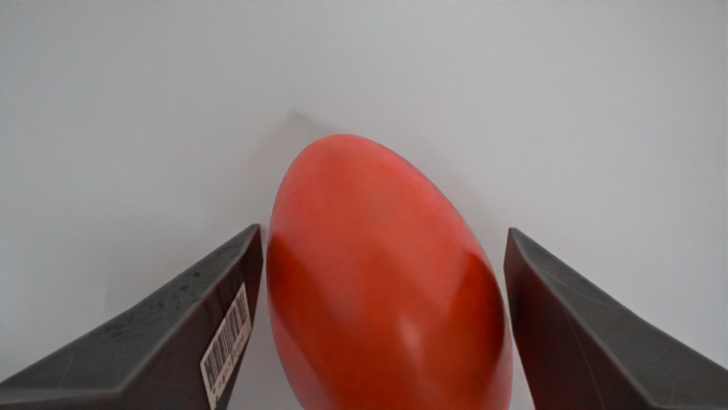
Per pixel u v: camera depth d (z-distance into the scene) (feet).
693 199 0.545
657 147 0.550
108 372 0.252
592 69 0.557
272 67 0.534
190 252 0.505
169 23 0.533
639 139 0.550
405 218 0.372
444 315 0.351
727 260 0.539
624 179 0.543
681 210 0.543
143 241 0.503
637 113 0.553
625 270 0.530
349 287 0.353
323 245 0.368
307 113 0.530
